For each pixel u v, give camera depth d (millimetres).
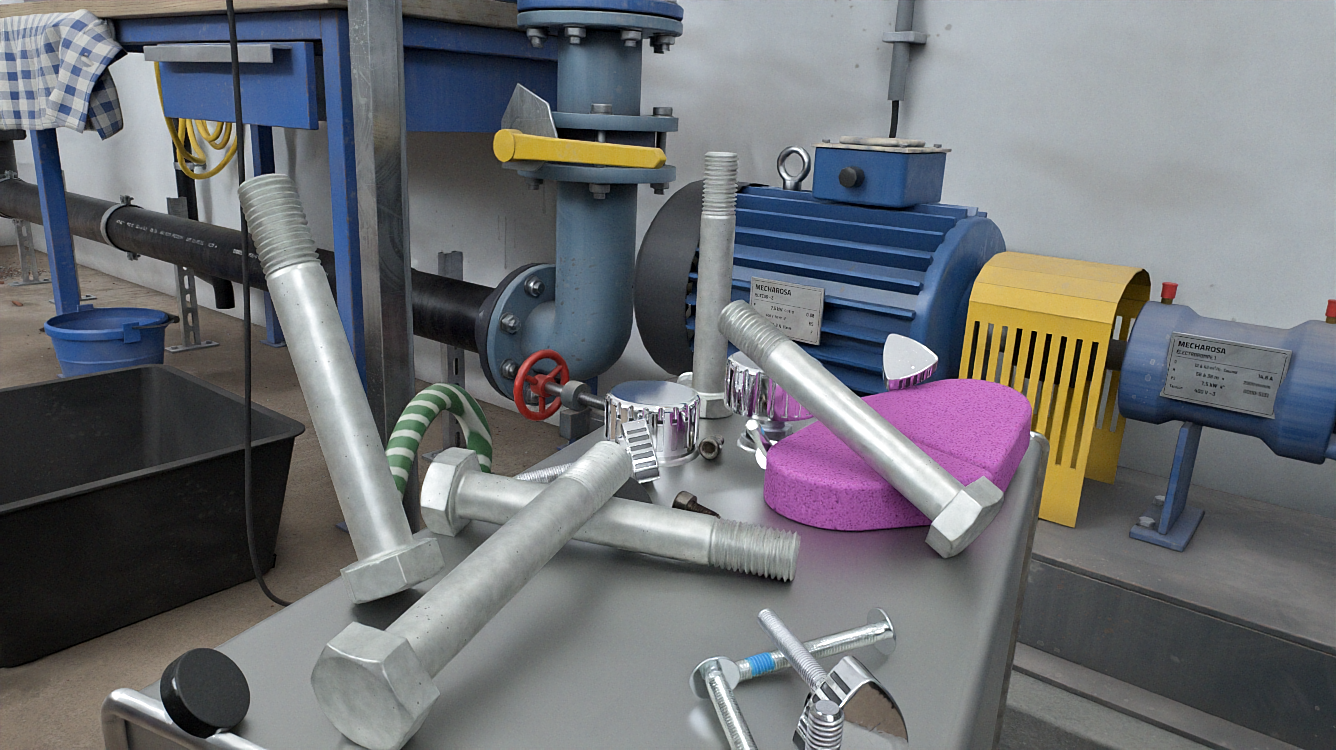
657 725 237
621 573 314
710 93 1582
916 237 928
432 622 235
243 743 219
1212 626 752
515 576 262
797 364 367
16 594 1055
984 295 895
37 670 1086
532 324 1347
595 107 1156
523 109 1132
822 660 269
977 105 1305
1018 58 1258
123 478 1094
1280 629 722
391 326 1215
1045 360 903
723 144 1585
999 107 1287
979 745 305
